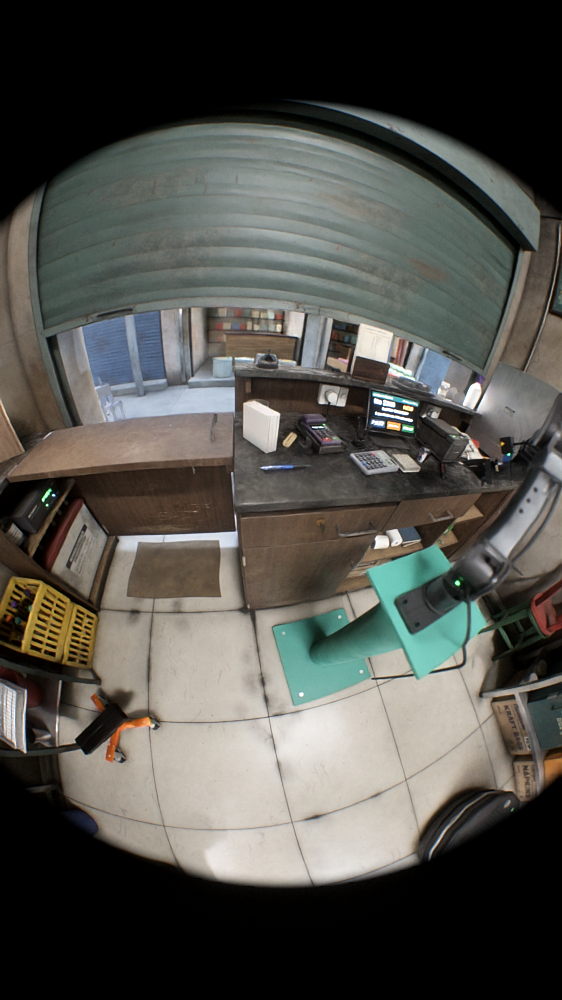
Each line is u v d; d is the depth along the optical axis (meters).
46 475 0.463
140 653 0.810
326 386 0.798
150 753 0.449
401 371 3.372
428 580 0.371
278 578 0.795
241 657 0.909
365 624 0.474
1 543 0.389
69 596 0.728
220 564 1.302
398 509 0.621
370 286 0.647
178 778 0.389
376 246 0.518
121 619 0.912
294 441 0.698
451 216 0.343
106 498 0.962
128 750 0.422
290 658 0.924
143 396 3.474
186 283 0.547
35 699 0.269
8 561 0.461
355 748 0.579
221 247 0.477
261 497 0.490
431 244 0.482
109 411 2.161
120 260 0.395
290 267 0.574
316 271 0.594
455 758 0.424
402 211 0.380
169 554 1.287
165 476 0.962
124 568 1.146
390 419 0.748
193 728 0.600
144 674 0.737
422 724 0.630
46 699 0.313
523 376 0.623
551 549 0.751
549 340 0.560
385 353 0.708
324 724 0.681
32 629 0.405
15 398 0.522
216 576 1.234
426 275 0.595
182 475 0.981
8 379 0.448
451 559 1.325
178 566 1.237
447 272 0.569
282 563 0.709
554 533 0.740
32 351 0.501
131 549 1.257
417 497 0.590
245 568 0.690
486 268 0.511
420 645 0.274
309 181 0.303
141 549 1.271
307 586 0.921
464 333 0.802
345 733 0.642
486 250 0.429
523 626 0.840
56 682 0.388
